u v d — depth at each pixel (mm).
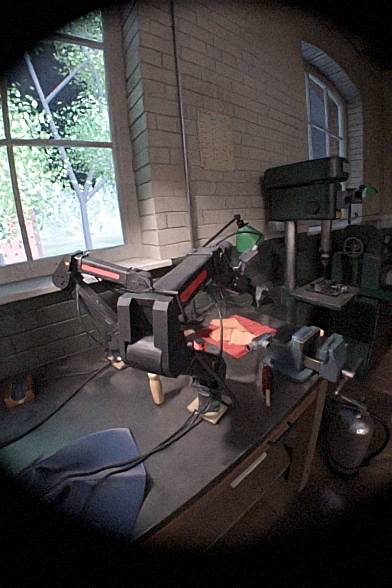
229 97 1120
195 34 927
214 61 1022
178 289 338
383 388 1526
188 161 1036
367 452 1086
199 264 418
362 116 2382
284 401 549
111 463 405
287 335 699
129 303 303
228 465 401
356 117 2433
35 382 661
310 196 1101
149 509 325
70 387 642
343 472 959
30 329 736
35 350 754
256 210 1389
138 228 1141
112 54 896
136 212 1120
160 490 358
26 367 739
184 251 1105
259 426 485
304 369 639
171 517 322
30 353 744
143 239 1144
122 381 669
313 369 610
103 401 587
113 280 678
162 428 498
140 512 319
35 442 447
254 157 1308
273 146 1403
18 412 533
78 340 852
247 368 695
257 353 768
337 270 1577
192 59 946
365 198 2721
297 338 611
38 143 820
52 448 436
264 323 975
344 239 1546
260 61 1217
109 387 643
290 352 643
